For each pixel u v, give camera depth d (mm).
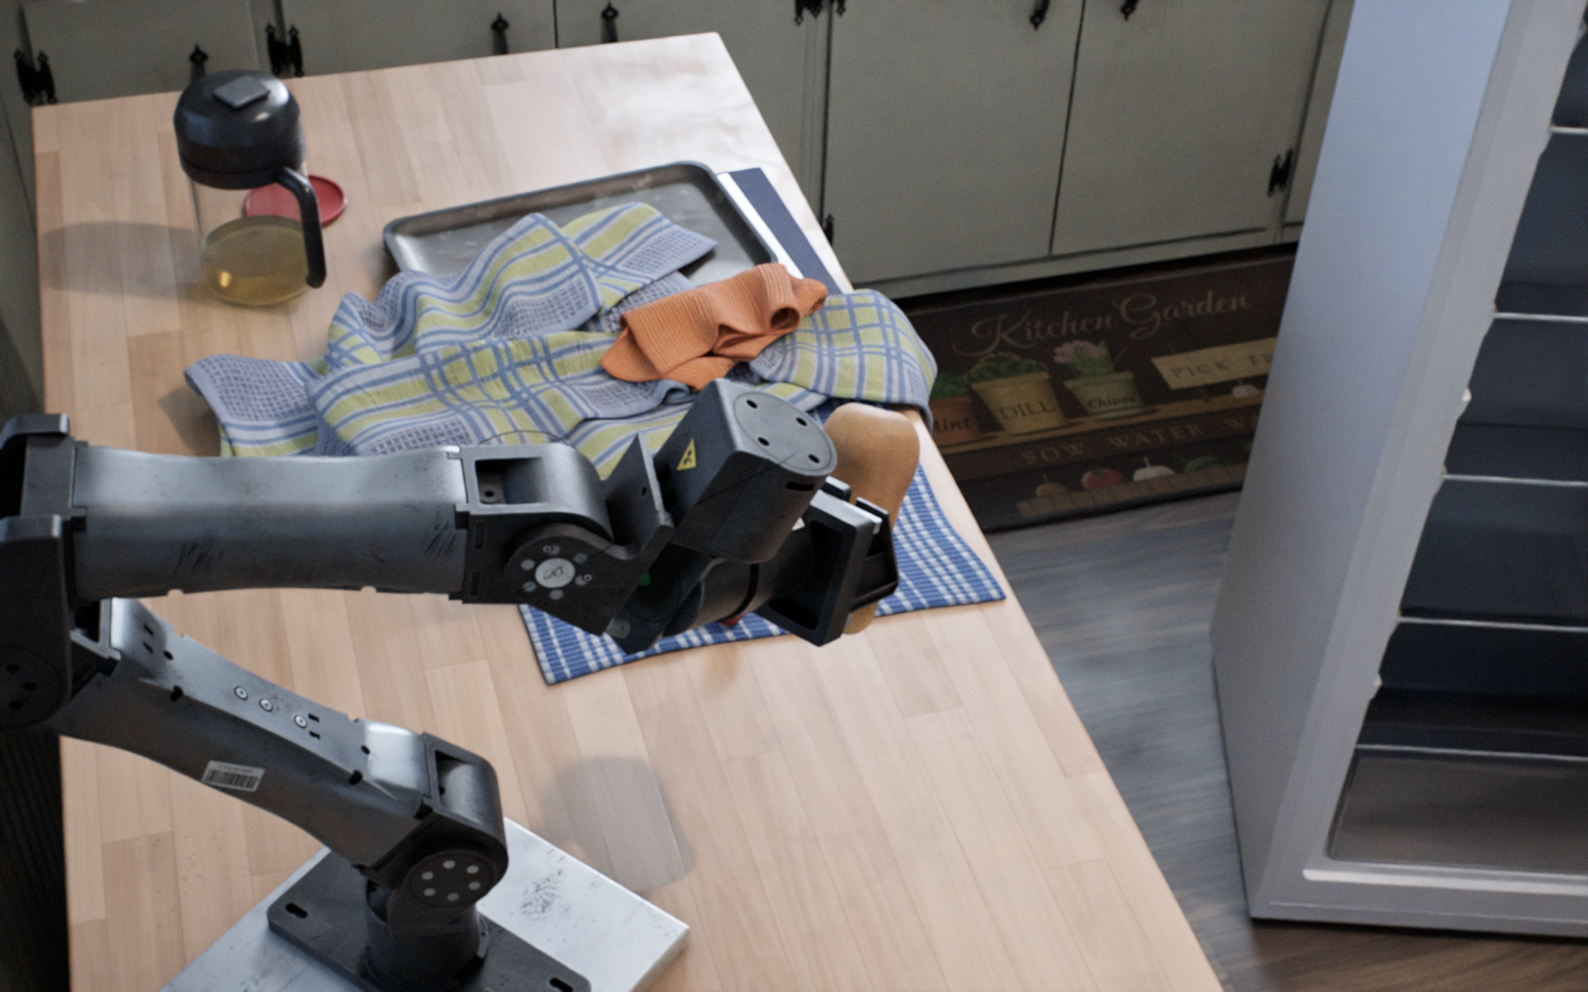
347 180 1836
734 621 1424
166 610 1432
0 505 982
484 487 982
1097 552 2855
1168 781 2550
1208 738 2606
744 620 1440
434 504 958
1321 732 2172
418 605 1444
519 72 1985
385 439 1501
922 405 1623
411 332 1646
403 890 1103
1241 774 2465
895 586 1195
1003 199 3120
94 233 1762
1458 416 1926
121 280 1714
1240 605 2529
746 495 984
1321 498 2146
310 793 1057
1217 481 2962
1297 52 3096
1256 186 3243
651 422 1575
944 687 1404
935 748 1363
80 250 1743
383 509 955
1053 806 1330
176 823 1294
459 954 1169
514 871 1255
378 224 1787
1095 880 1287
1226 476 2970
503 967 1191
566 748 1351
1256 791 2377
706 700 1387
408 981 1170
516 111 1932
